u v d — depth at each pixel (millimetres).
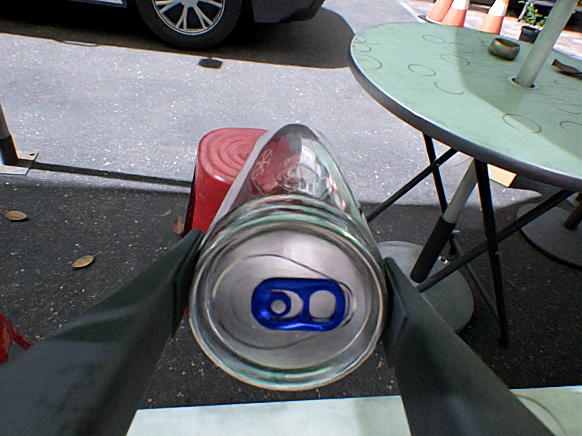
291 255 113
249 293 118
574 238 1751
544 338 1386
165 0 2554
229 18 2598
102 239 1397
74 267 1294
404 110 760
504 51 1075
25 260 1284
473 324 1382
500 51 1079
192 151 1867
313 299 118
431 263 1315
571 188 673
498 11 3900
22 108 1902
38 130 1796
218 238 109
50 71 2205
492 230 969
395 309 117
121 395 77
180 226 1495
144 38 2749
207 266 115
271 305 117
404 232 1682
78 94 2075
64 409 65
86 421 66
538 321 1439
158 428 287
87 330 83
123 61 2440
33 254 1306
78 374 72
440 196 1425
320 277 115
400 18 4211
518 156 683
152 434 284
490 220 946
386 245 1515
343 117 2359
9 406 64
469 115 776
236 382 1103
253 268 115
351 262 113
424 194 1910
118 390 76
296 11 2740
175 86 2308
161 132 1940
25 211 1435
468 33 1222
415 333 104
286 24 3463
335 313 118
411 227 1713
